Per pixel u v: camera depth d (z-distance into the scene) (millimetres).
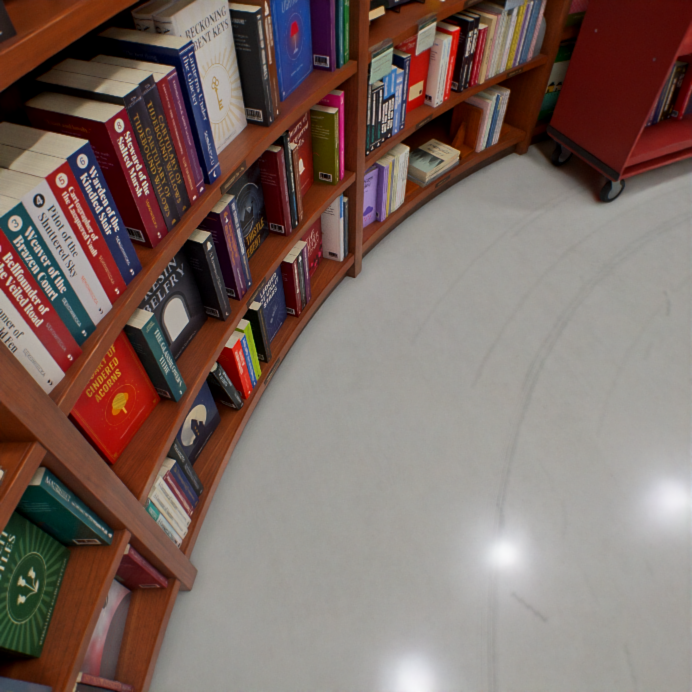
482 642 1027
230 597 1085
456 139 1942
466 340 1522
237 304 1079
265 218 1180
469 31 1522
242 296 1088
